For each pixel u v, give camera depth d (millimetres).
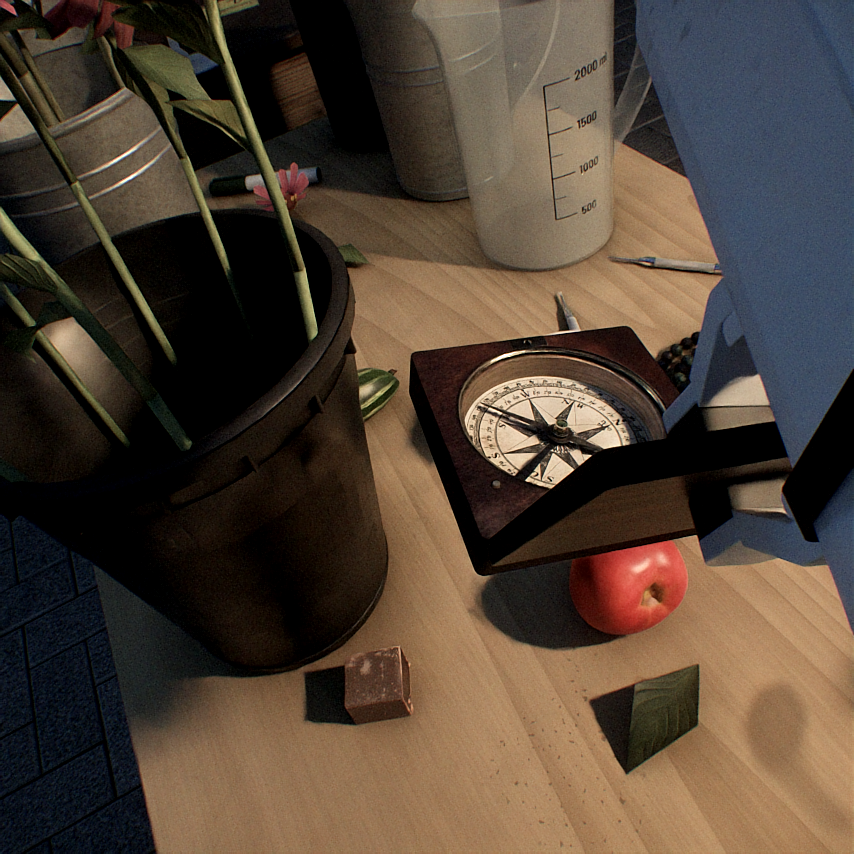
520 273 701
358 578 447
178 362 468
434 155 770
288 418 316
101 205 521
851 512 113
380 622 485
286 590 400
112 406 459
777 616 436
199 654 496
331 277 381
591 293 661
